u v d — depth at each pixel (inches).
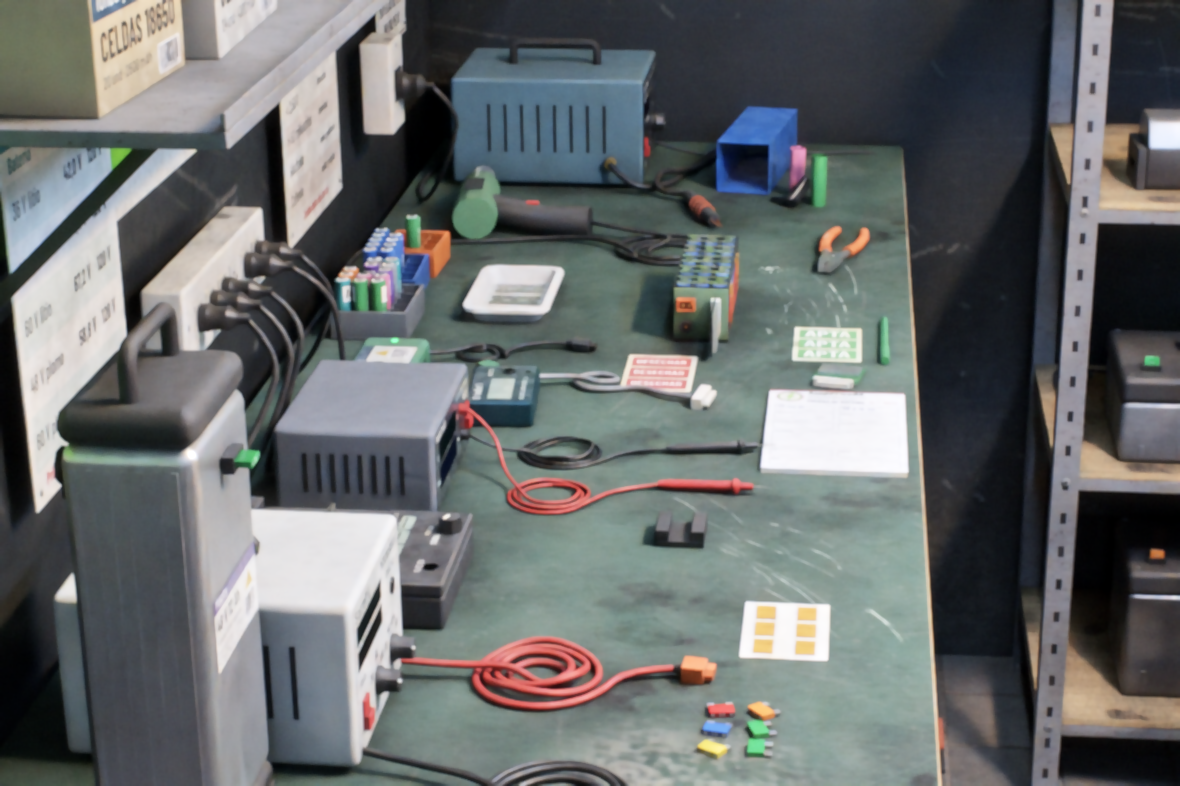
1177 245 132.52
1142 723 124.03
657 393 92.13
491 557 77.61
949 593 142.14
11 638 68.34
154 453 54.20
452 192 122.71
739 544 78.41
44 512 70.89
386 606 66.65
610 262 110.13
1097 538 139.67
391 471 79.62
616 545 78.44
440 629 72.40
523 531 79.66
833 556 77.38
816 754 64.56
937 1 129.08
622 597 74.50
